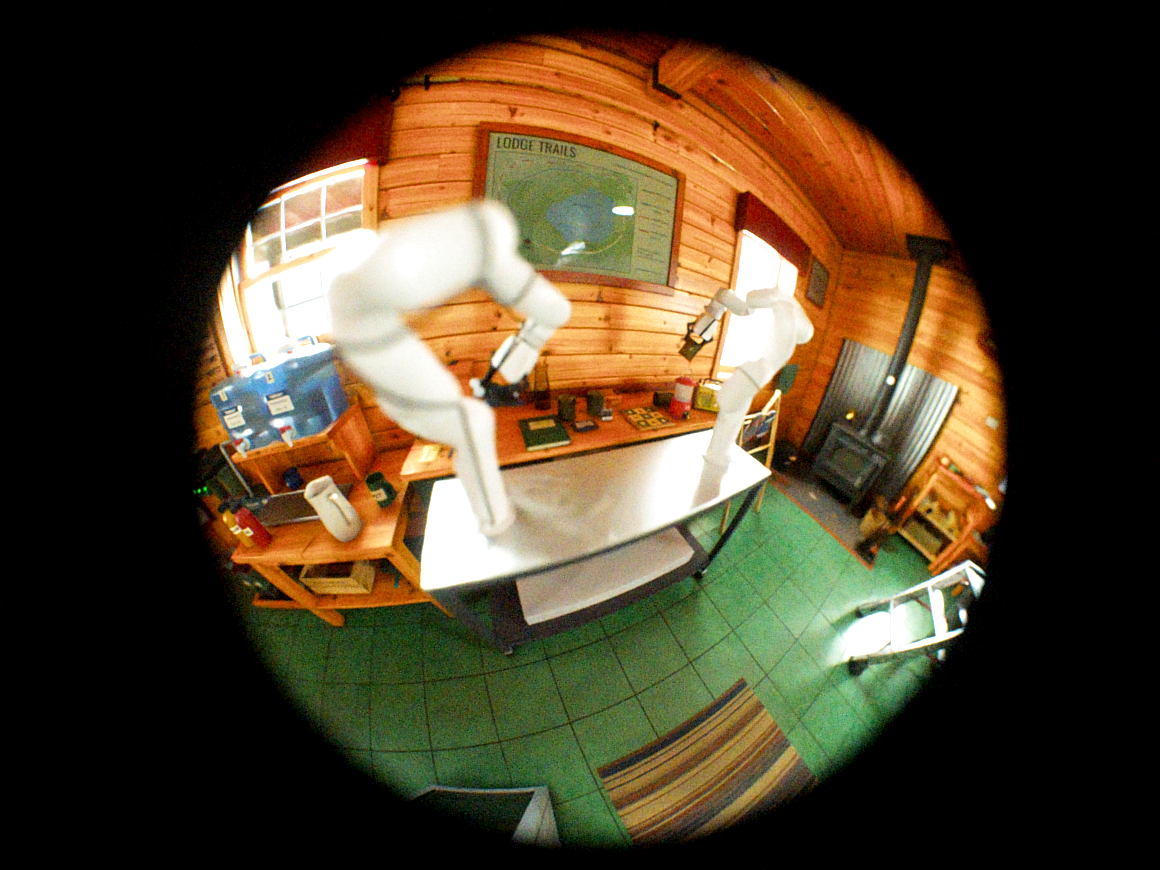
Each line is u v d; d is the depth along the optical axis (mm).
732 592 1123
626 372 1277
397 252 115
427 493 686
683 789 312
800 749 321
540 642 882
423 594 783
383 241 104
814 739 333
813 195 901
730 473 769
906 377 1211
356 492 656
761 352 586
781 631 866
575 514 585
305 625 515
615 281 963
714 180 796
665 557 1026
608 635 941
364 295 126
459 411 368
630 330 1155
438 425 369
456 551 447
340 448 590
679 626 977
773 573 1199
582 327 1051
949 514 782
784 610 970
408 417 295
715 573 1244
